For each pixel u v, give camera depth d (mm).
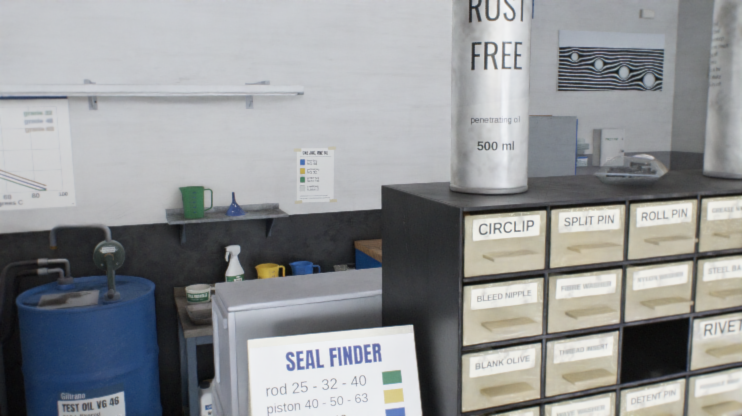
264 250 3591
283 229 3613
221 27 3363
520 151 531
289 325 597
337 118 3637
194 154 3398
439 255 497
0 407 3235
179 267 3446
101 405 2773
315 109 3588
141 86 2814
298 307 597
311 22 3519
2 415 3140
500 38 511
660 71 8431
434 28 3766
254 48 3434
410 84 3760
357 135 3690
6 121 3079
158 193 3362
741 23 607
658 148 8619
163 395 3503
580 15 7948
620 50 8177
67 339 2701
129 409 2854
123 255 2785
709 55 7937
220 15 3354
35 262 3045
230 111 3433
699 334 557
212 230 3480
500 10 508
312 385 506
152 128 3311
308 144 3599
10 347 3216
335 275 681
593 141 8237
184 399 3474
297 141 3576
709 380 569
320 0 3520
